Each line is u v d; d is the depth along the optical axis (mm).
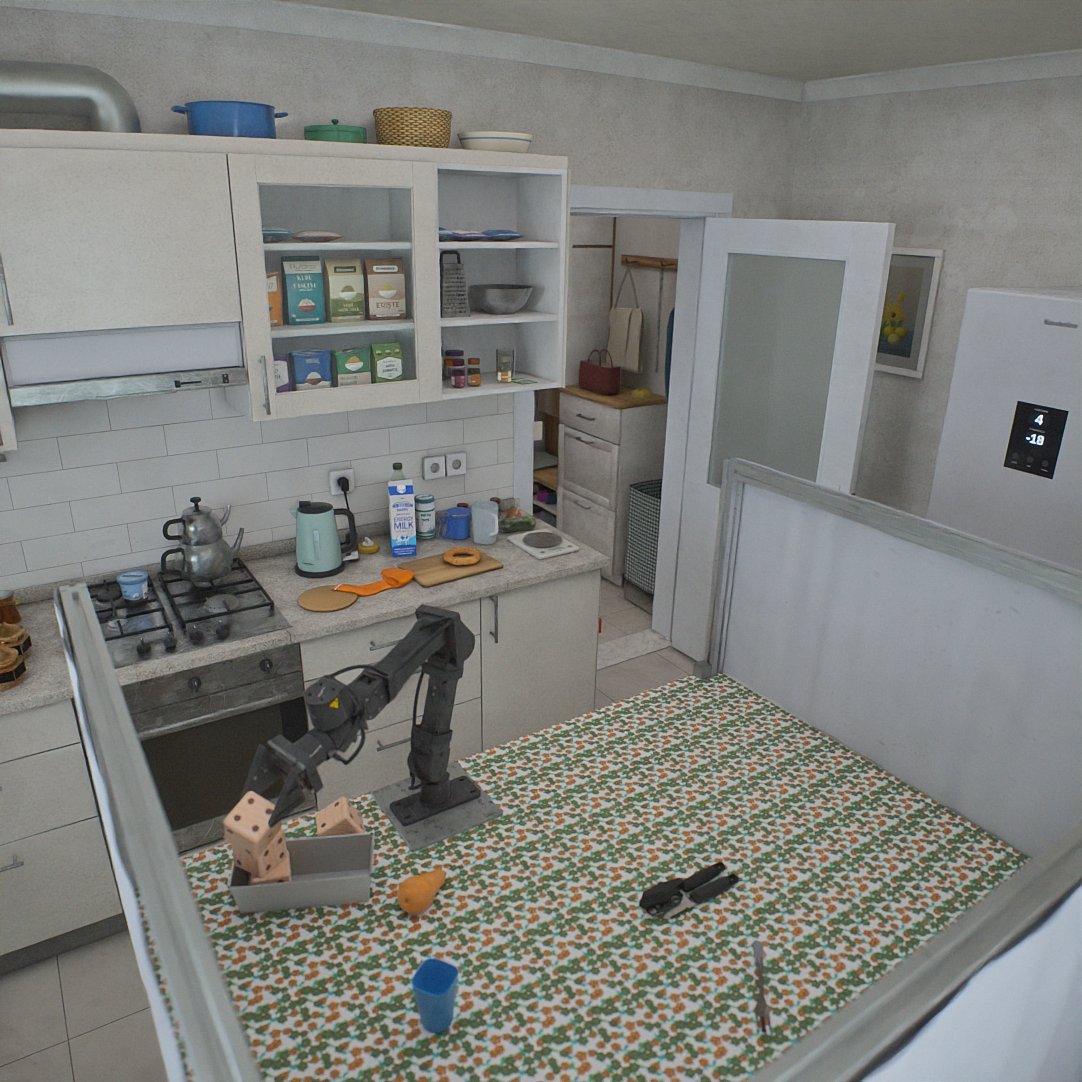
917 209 3185
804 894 1555
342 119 2542
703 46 2807
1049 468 2321
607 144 3080
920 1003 637
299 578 2695
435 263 2519
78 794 2167
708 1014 1310
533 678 2937
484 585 2674
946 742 1770
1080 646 1494
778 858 1645
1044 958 751
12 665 2024
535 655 2907
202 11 2225
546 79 2864
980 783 1721
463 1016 1299
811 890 1565
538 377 3012
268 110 2199
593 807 1783
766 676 2196
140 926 698
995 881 1585
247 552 2811
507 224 2944
